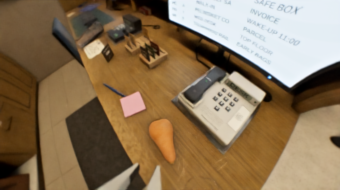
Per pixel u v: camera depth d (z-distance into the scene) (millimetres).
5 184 680
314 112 293
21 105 1081
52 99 1473
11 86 1065
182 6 397
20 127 927
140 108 383
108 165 942
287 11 174
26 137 933
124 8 993
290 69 220
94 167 938
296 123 286
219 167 267
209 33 377
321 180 214
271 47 236
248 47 291
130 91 440
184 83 431
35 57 1485
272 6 188
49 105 1420
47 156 1019
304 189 208
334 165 225
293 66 211
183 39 589
